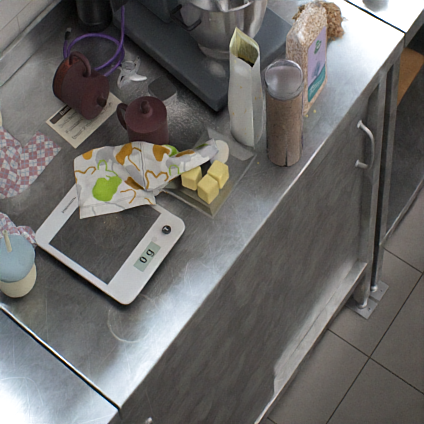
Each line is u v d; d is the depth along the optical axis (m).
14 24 2.373
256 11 2.251
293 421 2.857
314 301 2.743
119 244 2.078
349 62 2.379
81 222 2.114
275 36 2.387
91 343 1.968
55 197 2.182
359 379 2.926
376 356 2.967
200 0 2.400
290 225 2.413
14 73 2.402
